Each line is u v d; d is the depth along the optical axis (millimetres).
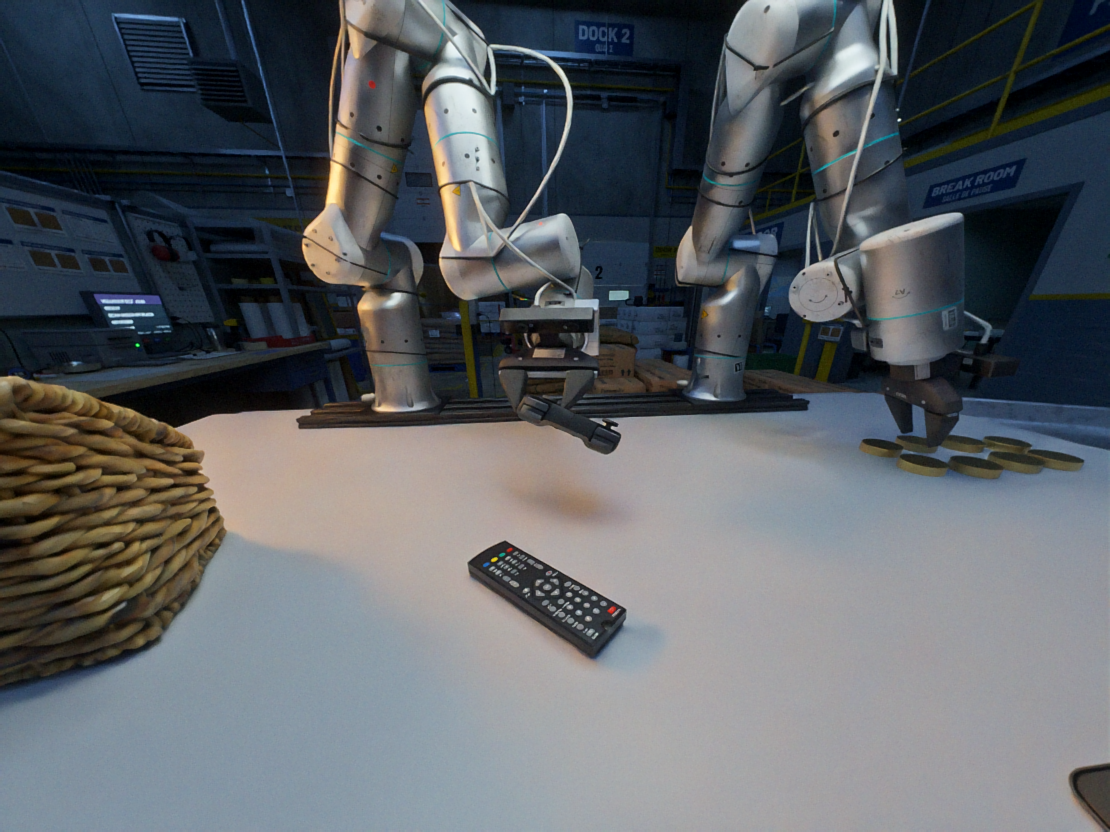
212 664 290
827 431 806
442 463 656
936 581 370
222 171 8202
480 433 809
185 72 7464
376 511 504
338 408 912
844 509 501
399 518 487
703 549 421
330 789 214
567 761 226
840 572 384
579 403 953
